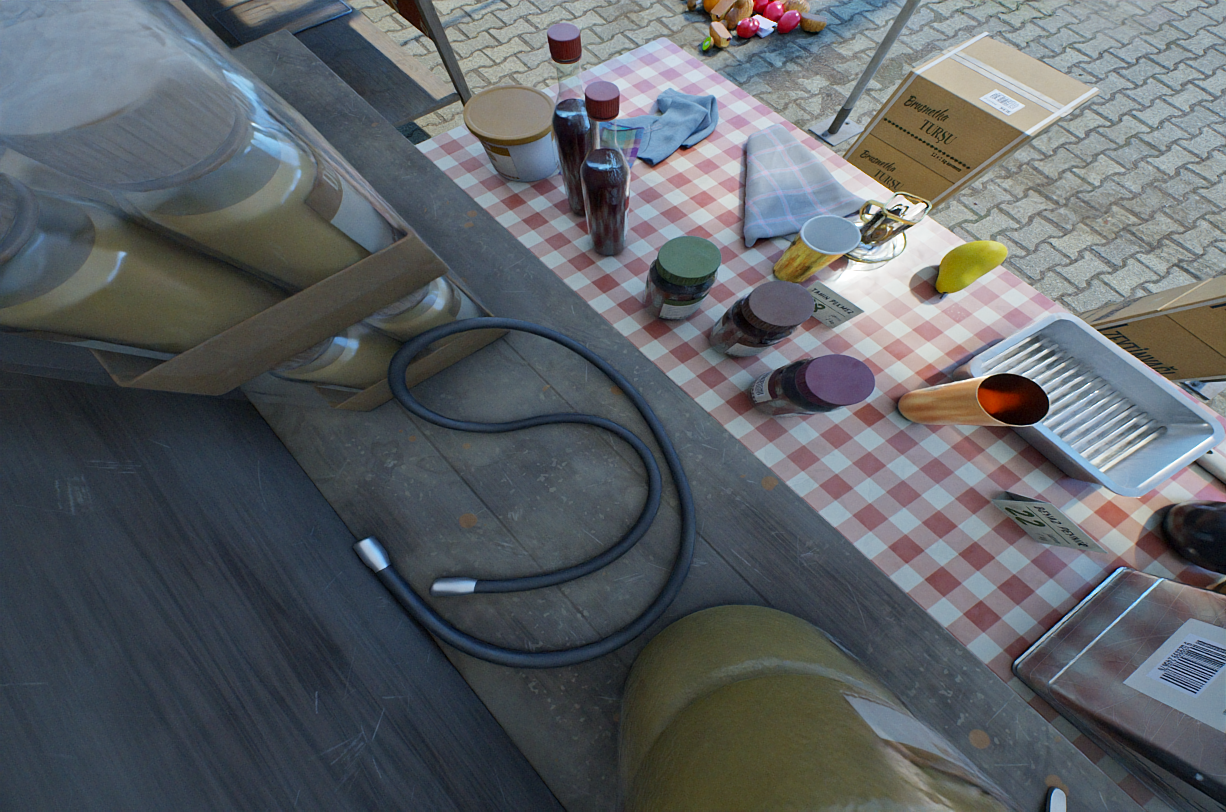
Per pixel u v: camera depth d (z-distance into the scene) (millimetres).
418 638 225
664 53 612
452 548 249
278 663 160
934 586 402
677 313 442
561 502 257
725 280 501
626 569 246
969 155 932
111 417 187
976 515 421
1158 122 1506
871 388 324
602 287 499
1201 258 1338
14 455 146
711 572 245
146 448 189
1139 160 1456
